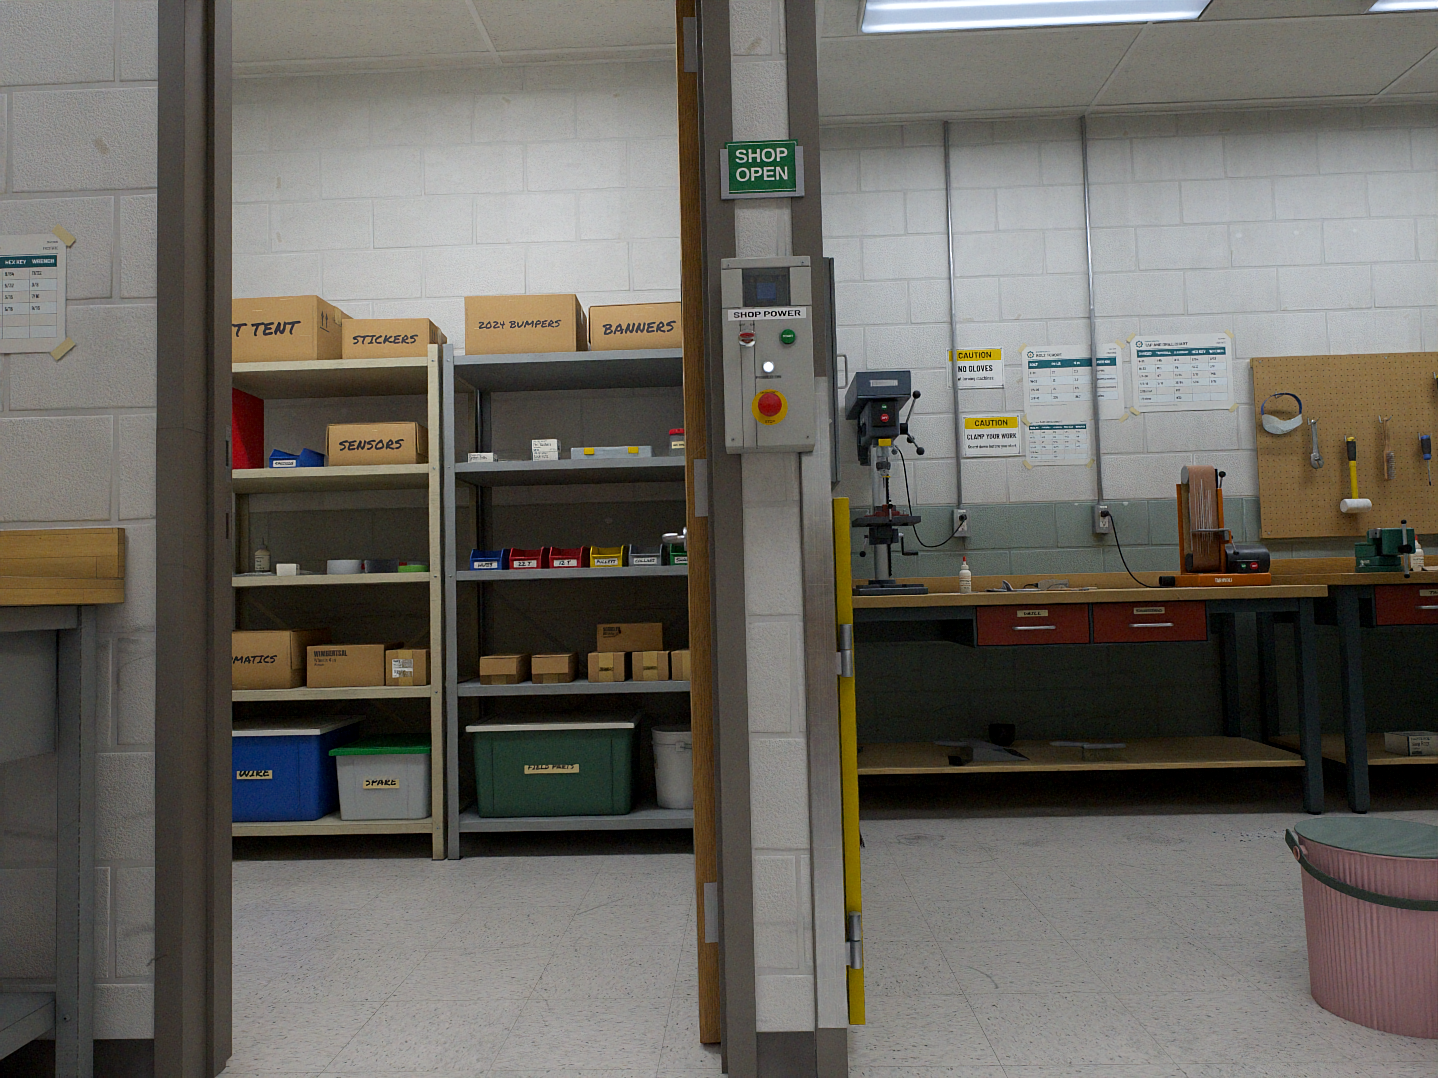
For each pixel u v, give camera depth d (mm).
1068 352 4238
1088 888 2704
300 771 3240
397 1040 1878
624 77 3748
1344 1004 1865
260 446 3531
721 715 1674
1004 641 3543
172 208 1749
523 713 3529
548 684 3193
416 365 3247
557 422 3691
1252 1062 1709
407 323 3351
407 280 3736
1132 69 3908
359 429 3321
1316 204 4238
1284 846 3076
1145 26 3597
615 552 3414
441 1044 1857
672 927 2473
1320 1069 1679
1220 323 4226
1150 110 4251
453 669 3191
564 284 3716
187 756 1714
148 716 1712
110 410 1743
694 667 1845
